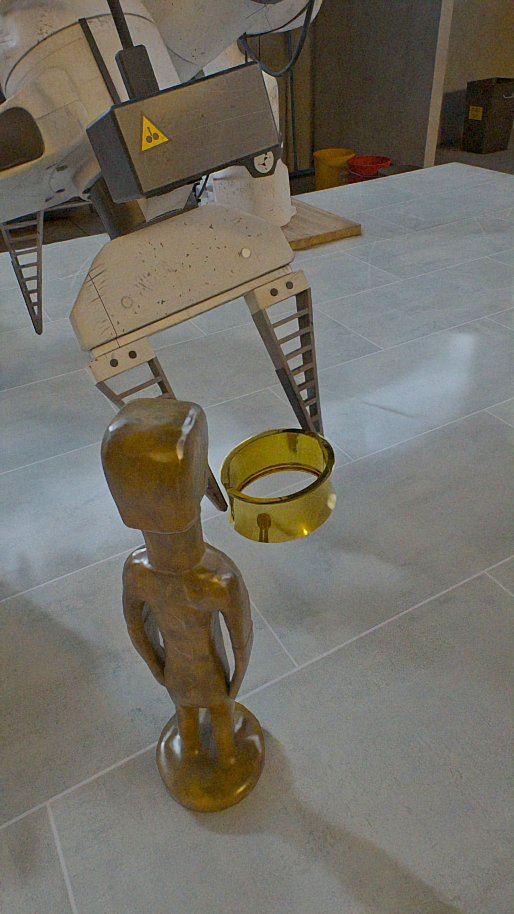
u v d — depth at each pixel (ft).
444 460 1.890
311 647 1.374
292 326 2.701
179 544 0.800
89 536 1.695
